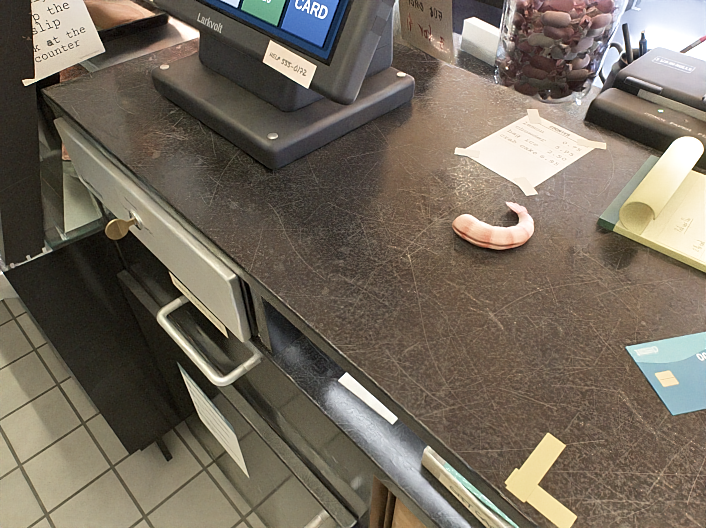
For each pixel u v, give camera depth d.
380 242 0.443
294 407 0.536
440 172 0.513
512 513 0.299
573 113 0.814
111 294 0.867
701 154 0.488
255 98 0.552
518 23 0.733
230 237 0.447
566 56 0.733
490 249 0.438
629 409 0.336
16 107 0.625
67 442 1.282
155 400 1.093
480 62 0.936
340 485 0.559
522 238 0.430
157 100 0.608
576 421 0.330
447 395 0.342
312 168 0.516
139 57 0.686
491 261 0.428
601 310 0.392
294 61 0.439
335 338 0.374
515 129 0.567
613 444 0.319
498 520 0.377
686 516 0.291
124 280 0.819
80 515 1.164
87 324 0.865
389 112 0.591
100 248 0.806
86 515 1.164
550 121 0.579
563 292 0.405
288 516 0.790
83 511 1.170
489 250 0.437
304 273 0.418
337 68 0.413
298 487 0.626
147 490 1.202
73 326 0.847
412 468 0.425
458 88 0.631
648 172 0.501
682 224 0.449
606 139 0.554
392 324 0.383
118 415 1.037
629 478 0.305
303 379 0.482
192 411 0.989
